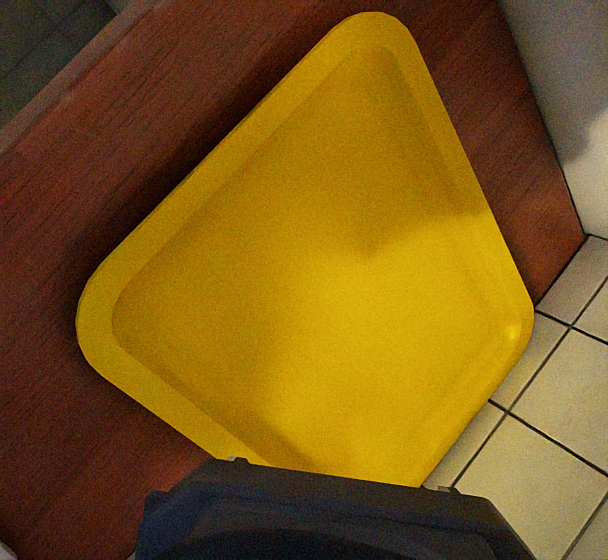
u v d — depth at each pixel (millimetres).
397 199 438
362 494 184
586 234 622
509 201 521
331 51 345
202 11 318
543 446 516
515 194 523
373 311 462
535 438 523
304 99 346
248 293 389
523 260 562
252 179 364
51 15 1108
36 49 1112
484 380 556
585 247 607
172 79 321
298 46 357
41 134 293
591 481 481
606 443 492
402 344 494
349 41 350
